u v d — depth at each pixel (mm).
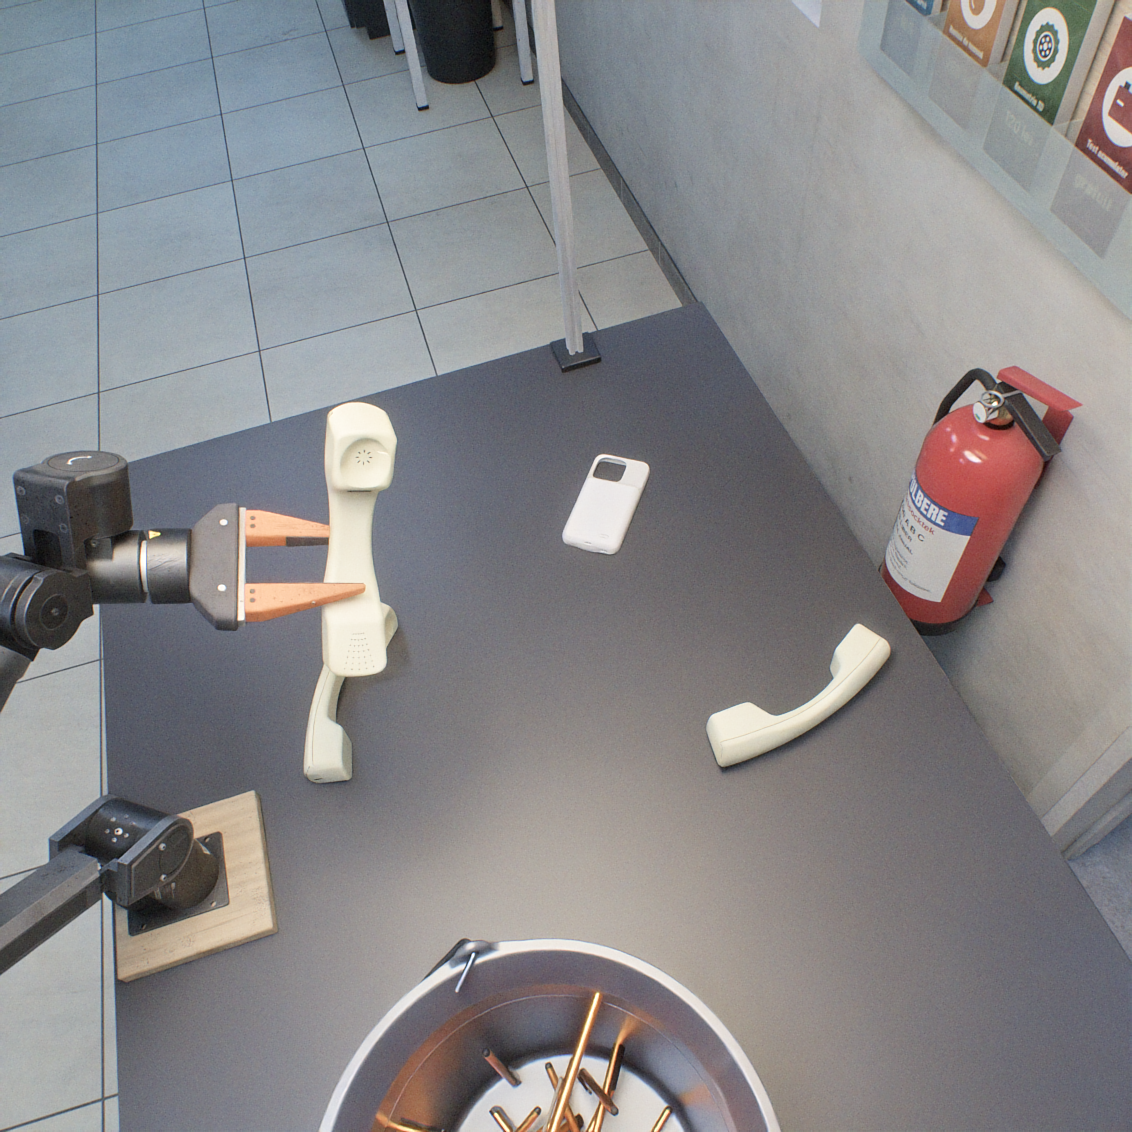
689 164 2228
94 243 3020
